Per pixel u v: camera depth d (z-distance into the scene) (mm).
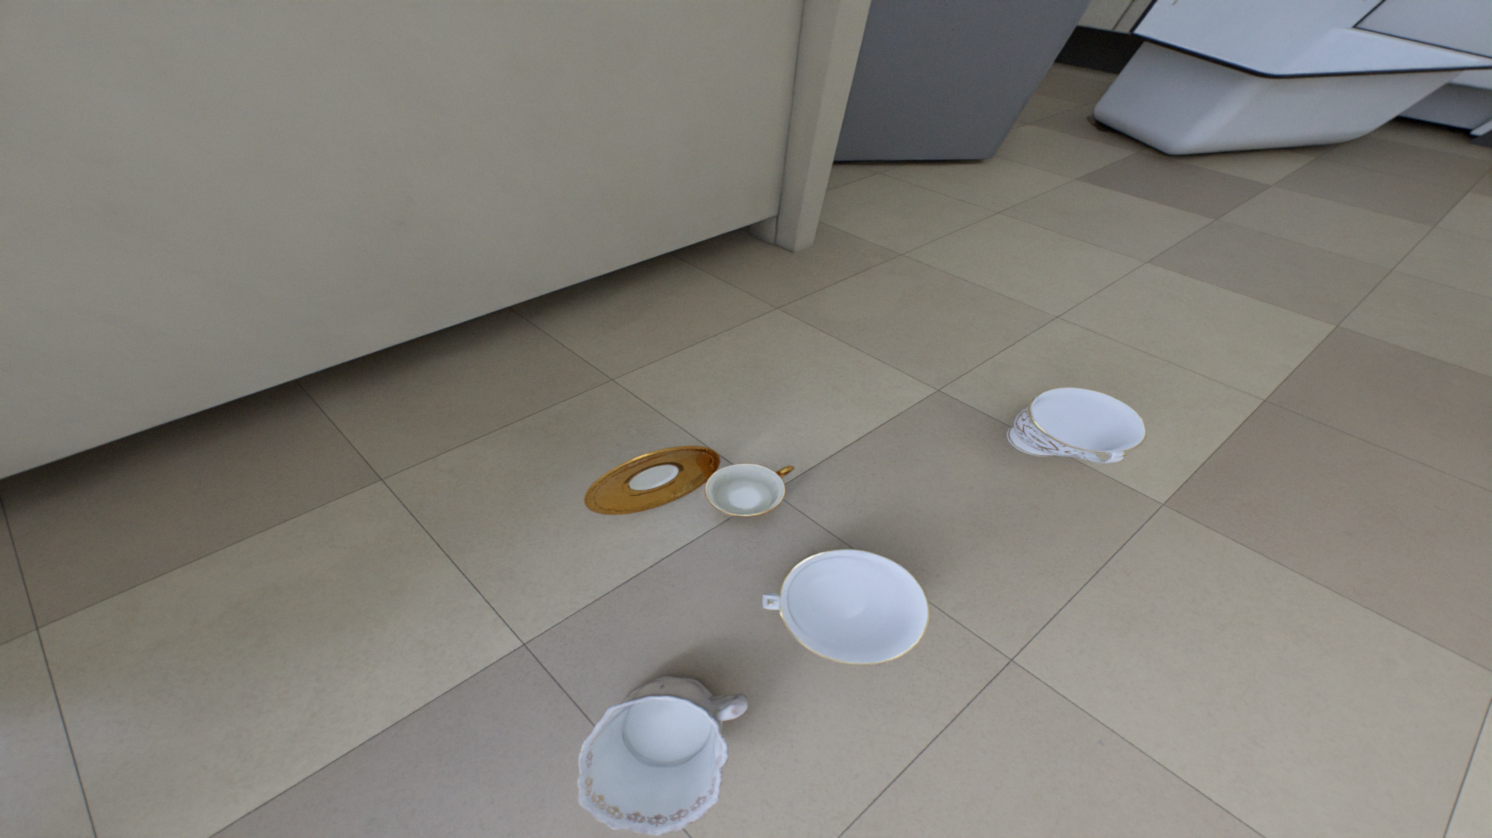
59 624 316
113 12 192
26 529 358
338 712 287
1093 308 558
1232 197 748
